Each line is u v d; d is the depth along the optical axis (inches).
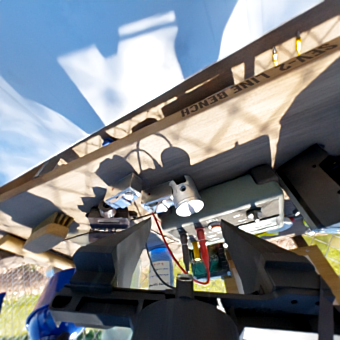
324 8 15.10
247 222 9.77
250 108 6.71
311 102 6.69
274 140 8.02
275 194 7.93
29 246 11.51
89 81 4.42
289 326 3.39
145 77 4.43
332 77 6.02
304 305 3.25
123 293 4.00
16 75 4.21
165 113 21.64
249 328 3.25
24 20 3.49
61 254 17.75
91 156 8.62
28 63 4.04
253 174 8.96
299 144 8.31
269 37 16.42
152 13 3.53
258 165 9.28
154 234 15.41
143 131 7.84
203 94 20.14
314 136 8.00
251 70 18.52
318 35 16.56
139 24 3.65
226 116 6.91
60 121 5.20
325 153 7.69
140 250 5.86
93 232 11.19
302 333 3.16
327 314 2.92
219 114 6.82
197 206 8.67
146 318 2.92
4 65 4.04
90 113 5.07
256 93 6.27
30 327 9.76
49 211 11.38
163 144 7.77
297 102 6.65
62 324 9.78
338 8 15.17
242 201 8.46
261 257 3.82
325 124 7.52
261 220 9.51
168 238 16.10
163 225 10.00
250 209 8.62
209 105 6.70
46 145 5.83
